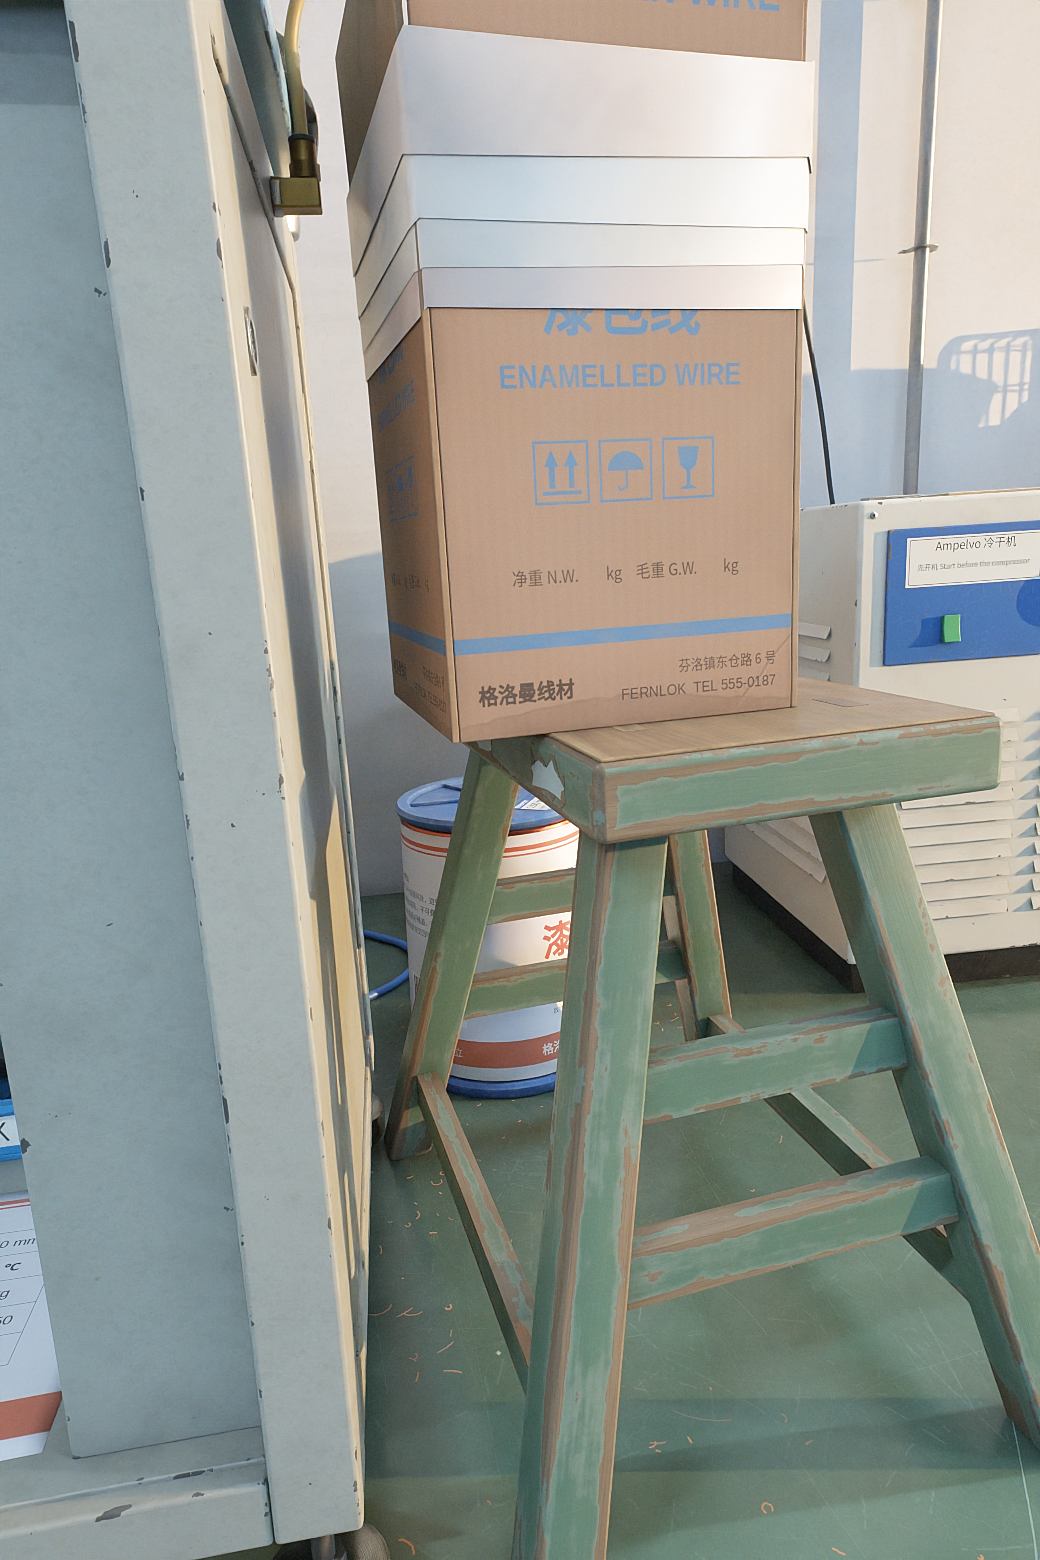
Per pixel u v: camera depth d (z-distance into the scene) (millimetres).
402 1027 1120
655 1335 672
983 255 1470
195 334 360
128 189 347
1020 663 1068
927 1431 594
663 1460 583
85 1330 473
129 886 430
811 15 1371
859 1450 584
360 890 1555
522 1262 745
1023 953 1158
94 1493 472
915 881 552
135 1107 453
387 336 534
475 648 488
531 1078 969
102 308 381
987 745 494
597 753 453
